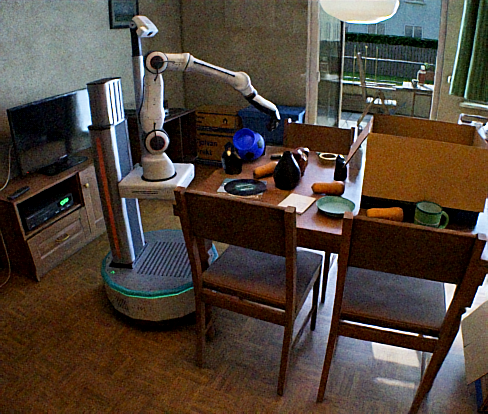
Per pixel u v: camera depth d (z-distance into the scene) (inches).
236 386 60.19
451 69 120.78
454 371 60.02
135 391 58.46
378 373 61.51
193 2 146.44
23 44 86.45
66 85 104.24
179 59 61.16
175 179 67.63
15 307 76.01
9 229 80.94
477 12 103.90
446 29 117.34
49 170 92.13
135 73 66.51
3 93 84.49
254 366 64.25
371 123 55.91
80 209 95.06
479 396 52.55
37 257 83.17
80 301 79.44
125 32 122.85
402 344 48.74
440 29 119.55
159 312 69.03
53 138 91.11
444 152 46.79
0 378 57.58
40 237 83.40
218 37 149.39
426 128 59.07
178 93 162.13
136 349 67.39
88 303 78.96
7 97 85.93
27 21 85.52
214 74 64.60
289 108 144.67
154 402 56.64
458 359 62.47
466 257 39.19
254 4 137.94
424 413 52.86
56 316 74.44
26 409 52.48
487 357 49.97
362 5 45.26
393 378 60.18
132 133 118.54
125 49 125.00
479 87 112.88
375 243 42.60
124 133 68.24
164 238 84.98
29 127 83.20
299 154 63.67
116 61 122.23
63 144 94.77
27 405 53.25
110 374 61.46
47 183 85.50
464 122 117.65
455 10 111.47
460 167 46.28
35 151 86.35
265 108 70.57
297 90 146.84
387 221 41.20
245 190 60.27
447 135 58.22
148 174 66.66
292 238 44.82
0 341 66.04
